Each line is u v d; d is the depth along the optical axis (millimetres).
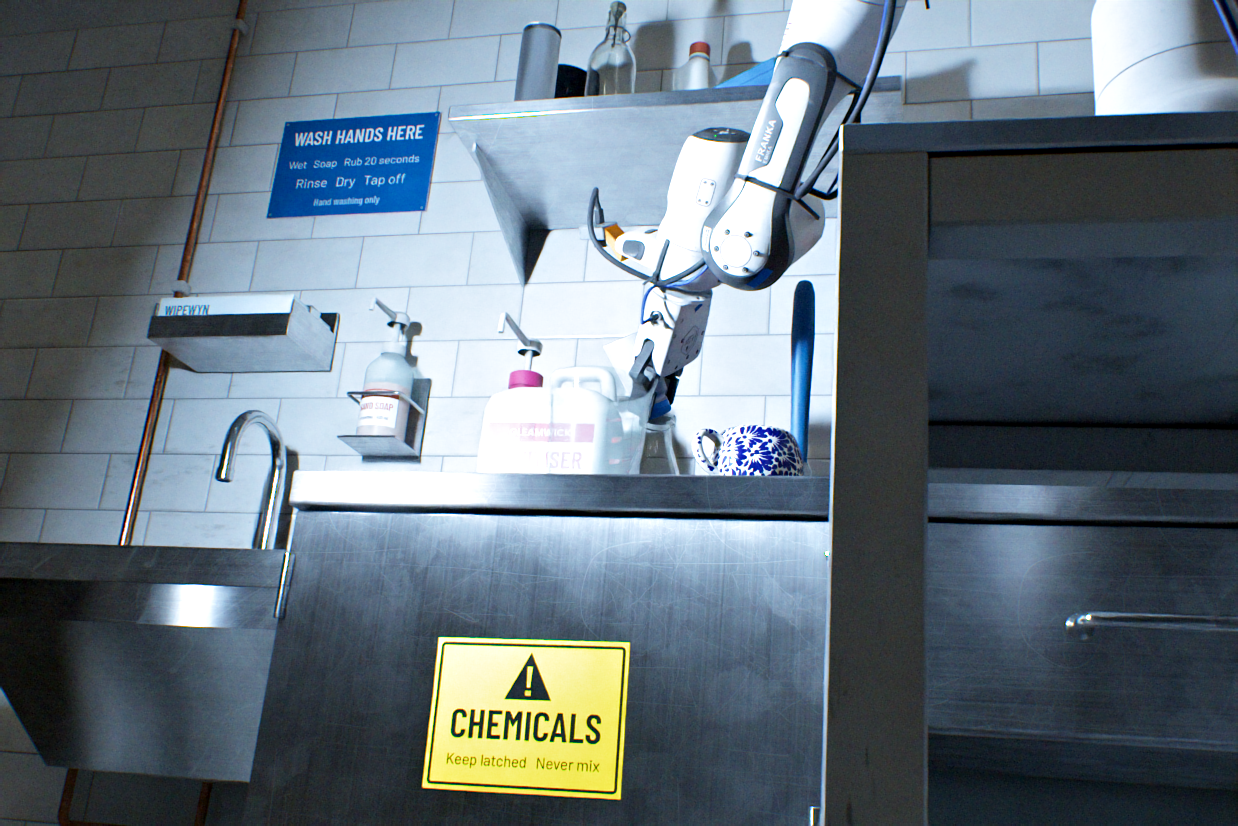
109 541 1977
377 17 2224
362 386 1964
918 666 462
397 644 1240
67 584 1520
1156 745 1066
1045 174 523
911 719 456
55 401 2098
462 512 1284
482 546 1255
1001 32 1911
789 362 1806
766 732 1125
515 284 1962
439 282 1998
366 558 1281
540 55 1733
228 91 2247
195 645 1472
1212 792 1472
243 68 2258
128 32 2359
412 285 2008
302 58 2232
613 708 1165
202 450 1994
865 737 457
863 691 463
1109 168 518
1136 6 719
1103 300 662
